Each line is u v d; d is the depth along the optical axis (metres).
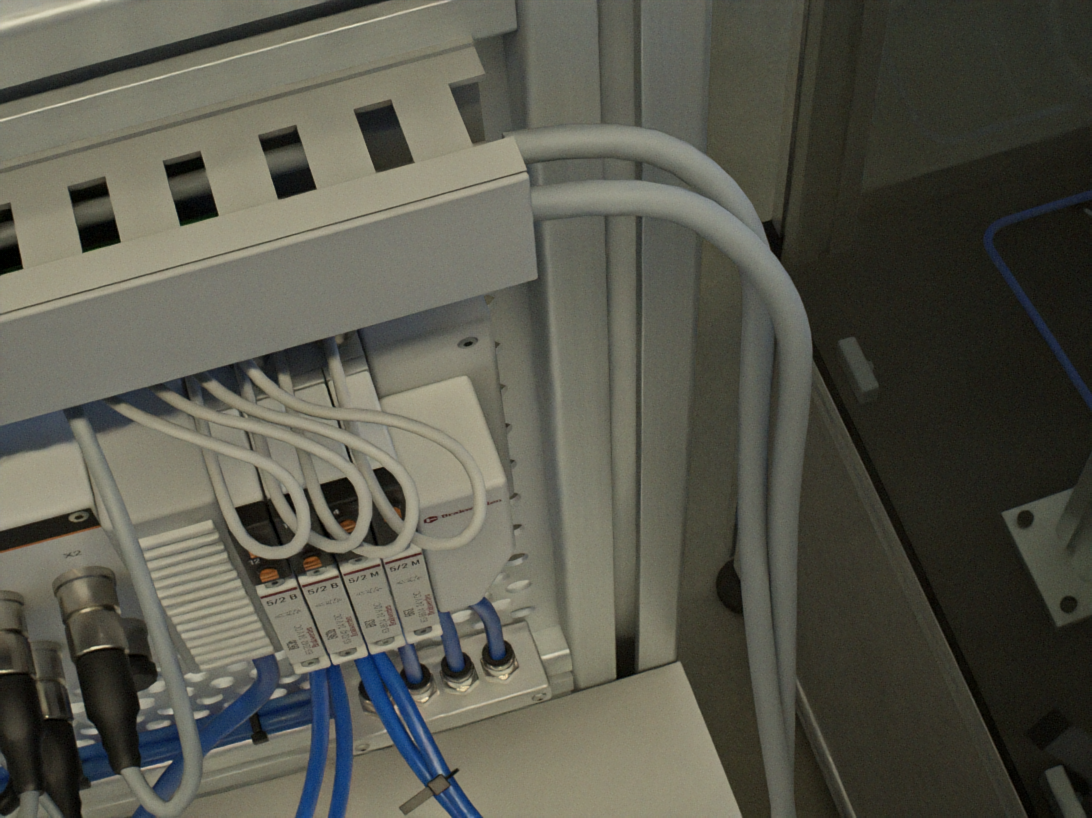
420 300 0.402
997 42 2.060
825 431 1.216
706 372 1.844
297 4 0.378
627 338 0.552
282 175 0.418
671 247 0.491
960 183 1.228
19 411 0.394
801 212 1.153
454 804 0.603
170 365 0.396
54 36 0.366
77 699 0.660
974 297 1.175
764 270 0.417
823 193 1.140
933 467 1.106
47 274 0.372
